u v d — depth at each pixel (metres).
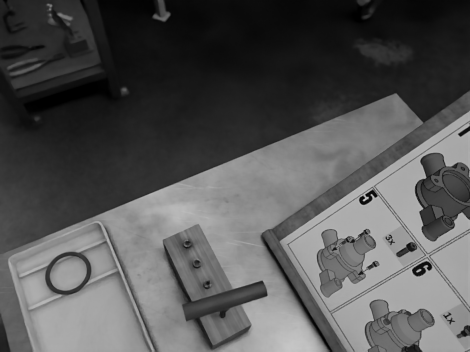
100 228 0.531
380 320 0.454
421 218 0.452
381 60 1.949
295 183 0.586
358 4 2.149
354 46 1.988
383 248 0.465
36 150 1.600
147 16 2.019
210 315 0.450
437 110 1.810
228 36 1.978
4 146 1.602
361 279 0.471
